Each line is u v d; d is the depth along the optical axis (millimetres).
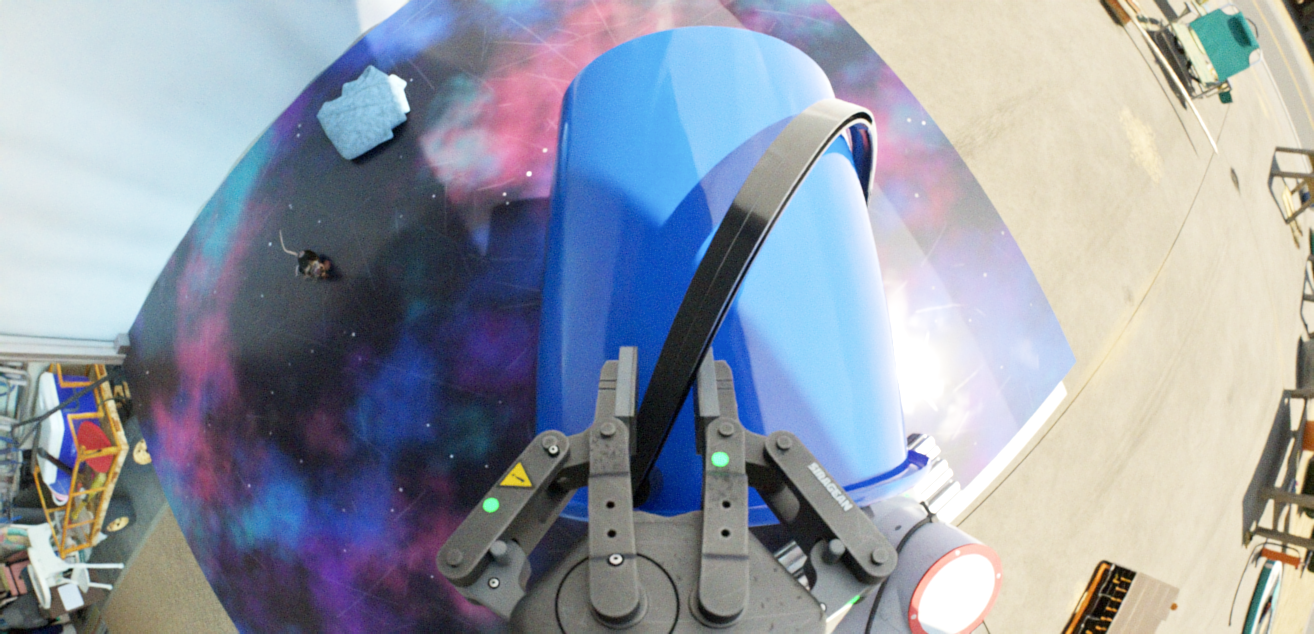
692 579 115
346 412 632
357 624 611
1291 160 1421
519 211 645
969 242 634
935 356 625
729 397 171
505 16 666
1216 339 1366
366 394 633
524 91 656
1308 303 1337
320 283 645
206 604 1358
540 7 666
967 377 622
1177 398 1358
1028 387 619
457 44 664
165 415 637
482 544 120
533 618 105
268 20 485
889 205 639
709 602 102
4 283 230
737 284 172
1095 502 1346
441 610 612
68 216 344
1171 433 1349
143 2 260
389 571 617
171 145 496
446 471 625
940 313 629
